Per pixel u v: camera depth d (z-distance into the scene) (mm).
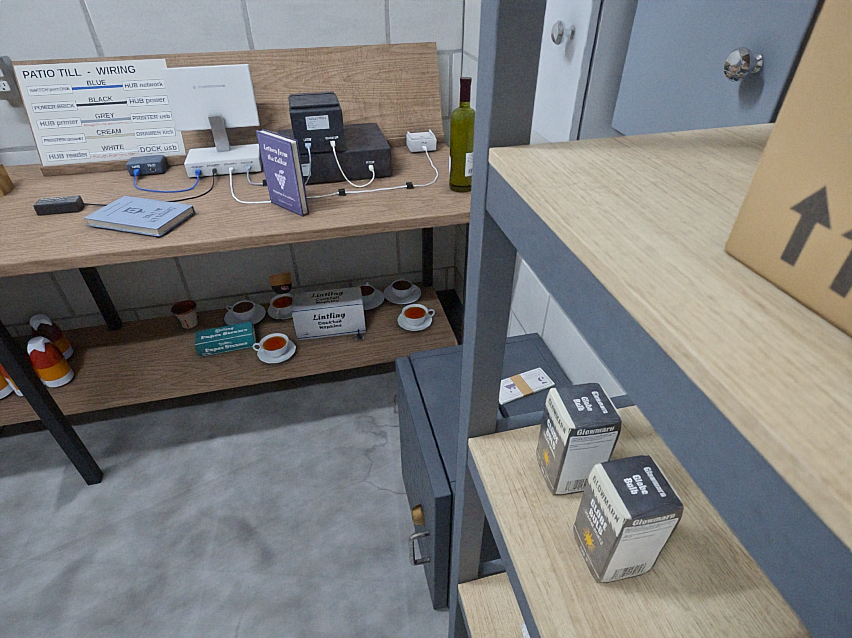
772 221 241
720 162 381
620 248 278
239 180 1533
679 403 224
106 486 1669
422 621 1338
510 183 376
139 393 1731
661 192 337
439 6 1681
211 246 1242
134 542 1515
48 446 1800
